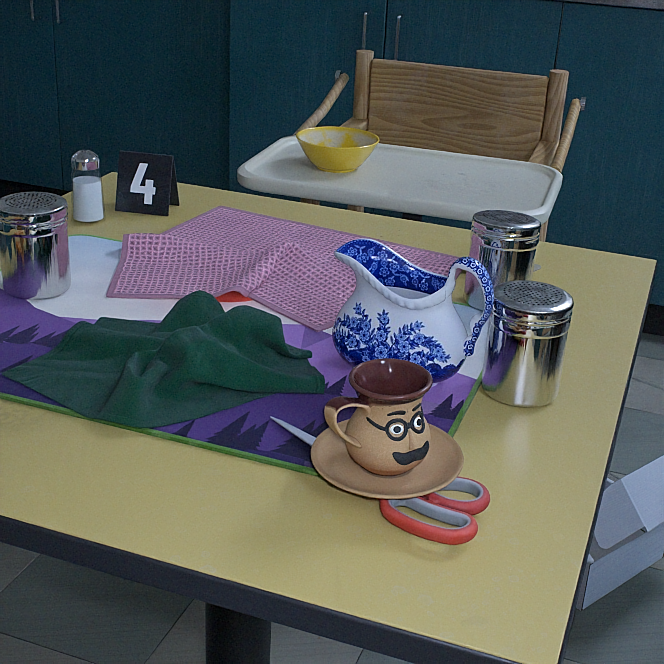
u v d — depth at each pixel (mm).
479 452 831
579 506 768
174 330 968
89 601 1765
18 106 3350
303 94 2886
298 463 796
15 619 1716
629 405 2490
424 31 2703
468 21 2655
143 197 1312
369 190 1439
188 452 810
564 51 2601
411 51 2735
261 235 1256
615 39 2548
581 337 1039
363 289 898
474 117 1819
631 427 2395
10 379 896
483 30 2650
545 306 864
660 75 2543
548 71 2632
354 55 2793
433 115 1839
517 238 1041
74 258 1157
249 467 795
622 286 1169
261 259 1121
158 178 1306
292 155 1582
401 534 727
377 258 929
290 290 1097
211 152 3169
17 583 1799
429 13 2681
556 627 646
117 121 3243
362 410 738
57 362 926
